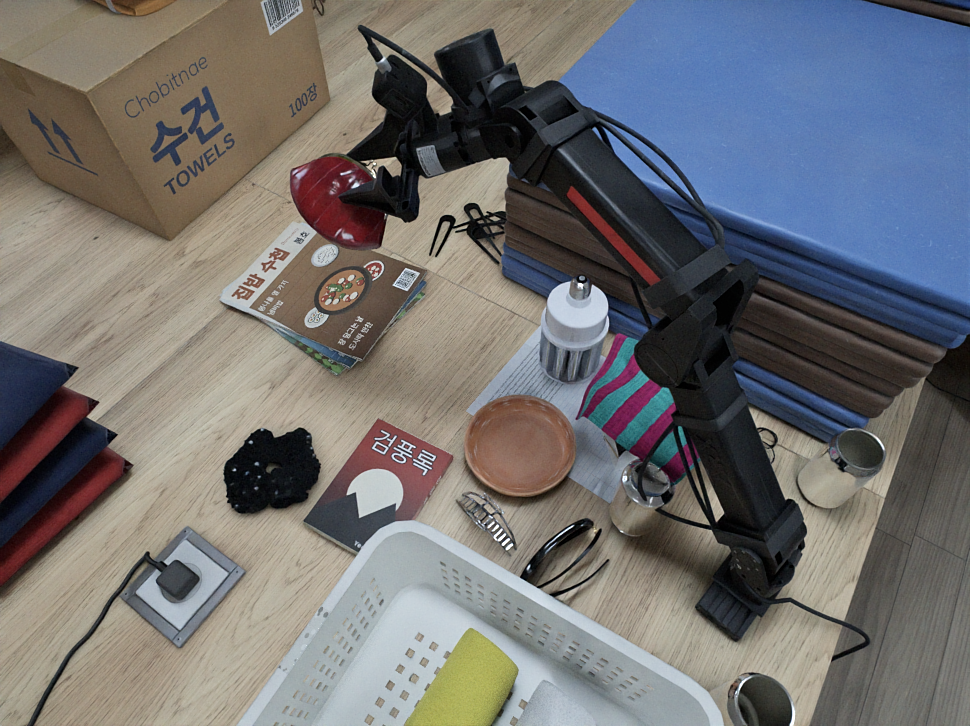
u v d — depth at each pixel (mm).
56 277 1134
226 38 1108
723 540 723
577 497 889
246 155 1261
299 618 803
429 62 1506
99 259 1158
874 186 787
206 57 1089
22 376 786
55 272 1141
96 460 888
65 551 855
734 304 609
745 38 980
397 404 977
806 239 738
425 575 803
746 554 699
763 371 912
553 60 1504
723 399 631
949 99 886
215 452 935
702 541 852
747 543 694
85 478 873
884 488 891
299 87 1314
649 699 697
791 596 810
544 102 581
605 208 567
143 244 1178
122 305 1096
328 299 1075
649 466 786
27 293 1114
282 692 653
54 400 826
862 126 855
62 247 1176
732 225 773
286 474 891
